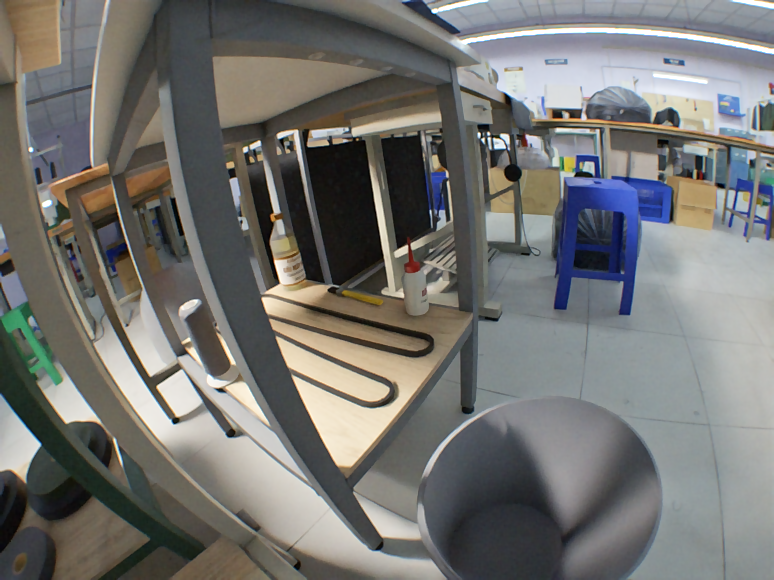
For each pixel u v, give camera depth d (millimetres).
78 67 1911
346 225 1183
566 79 4385
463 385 638
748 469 214
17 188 83
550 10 3543
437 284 1349
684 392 488
